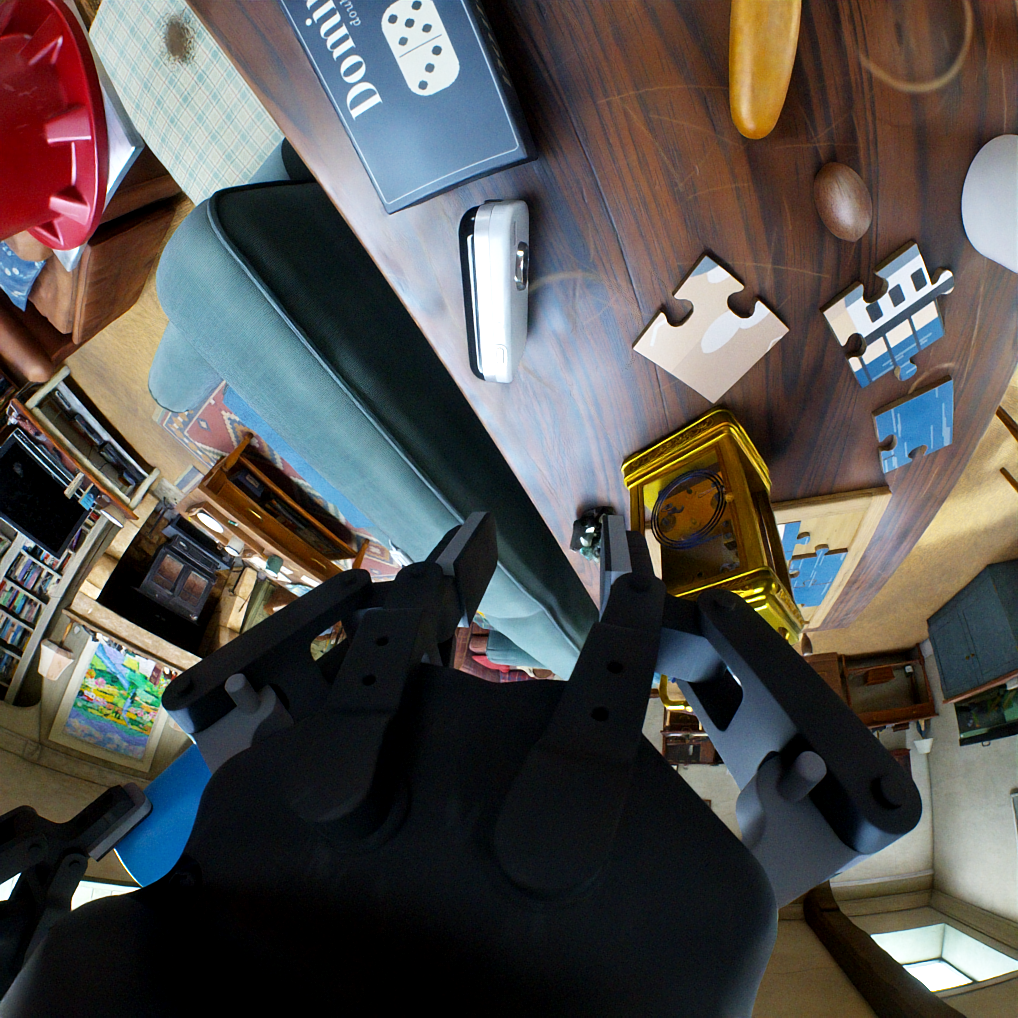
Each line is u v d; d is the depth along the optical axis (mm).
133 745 1878
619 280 164
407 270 176
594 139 105
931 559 1326
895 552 279
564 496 326
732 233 125
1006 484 773
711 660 68
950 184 52
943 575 1401
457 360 227
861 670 2550
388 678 51
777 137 79
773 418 208
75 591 1948
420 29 51
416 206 143
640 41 63
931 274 91
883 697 2446
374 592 90
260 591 3377
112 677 1868
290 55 67
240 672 57
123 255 520
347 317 255
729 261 138
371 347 277
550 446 279
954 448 162
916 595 1645
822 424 198
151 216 507
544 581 566
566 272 166
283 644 66
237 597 3140
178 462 1951
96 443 1606
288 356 231
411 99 74
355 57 58
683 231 132
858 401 173
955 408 140
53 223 89
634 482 258
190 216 140
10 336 416
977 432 142
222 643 2794
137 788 89
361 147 89
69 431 1770
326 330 238
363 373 272
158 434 1704
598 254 154
